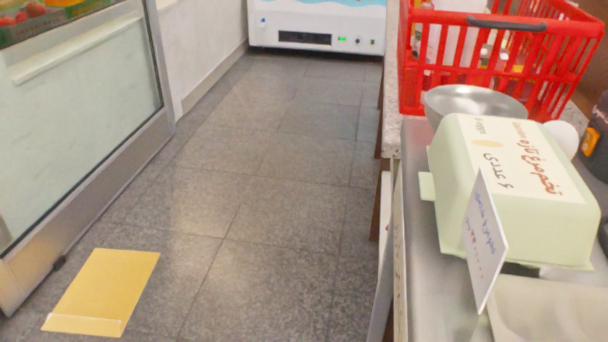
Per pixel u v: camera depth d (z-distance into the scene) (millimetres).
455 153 321
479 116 374
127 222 1488
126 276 1275
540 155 319
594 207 268
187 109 2243
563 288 266
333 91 2540
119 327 1124
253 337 1114
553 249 277
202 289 1245
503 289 269
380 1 2719
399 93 714
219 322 1150
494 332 237
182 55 2130
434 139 389
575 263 279
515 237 277
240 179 1732
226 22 2702
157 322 1144
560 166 306
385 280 663
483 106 492
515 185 284
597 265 322
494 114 483
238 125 2136
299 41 3109
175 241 1414
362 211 1577
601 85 719
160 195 1626
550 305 261
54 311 1159
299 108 2324
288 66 2895
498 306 260
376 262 1358
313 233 1467
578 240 271
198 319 1156
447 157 332
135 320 1147
